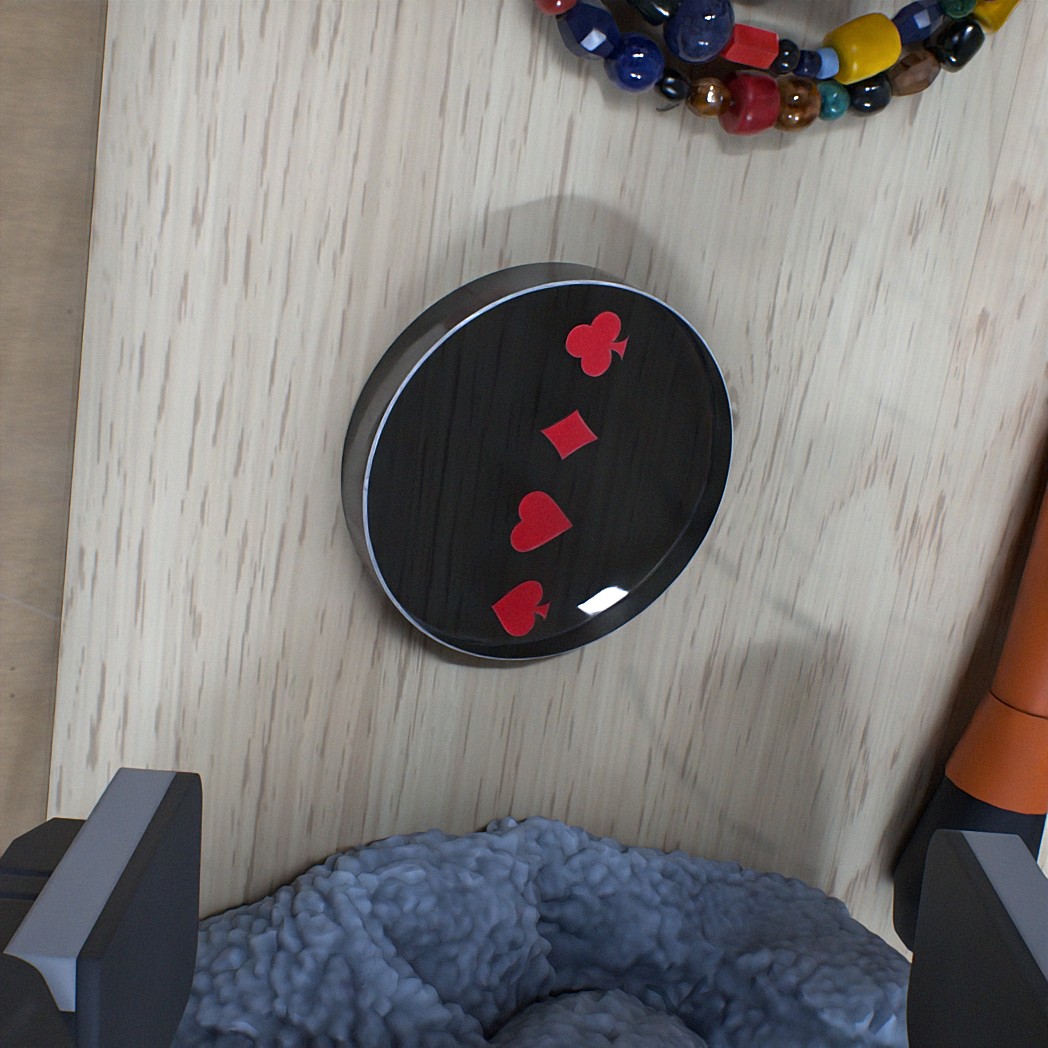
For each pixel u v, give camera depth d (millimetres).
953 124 343
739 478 356
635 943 362
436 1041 304
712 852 396
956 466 380
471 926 326
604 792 375
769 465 358
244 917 316
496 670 350
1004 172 353
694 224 328
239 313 298
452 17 292
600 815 377
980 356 370
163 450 302
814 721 393
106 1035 121
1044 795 393
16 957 115
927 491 379
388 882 321
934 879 151
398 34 290
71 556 303
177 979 149
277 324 301
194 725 326
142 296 289
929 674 402
